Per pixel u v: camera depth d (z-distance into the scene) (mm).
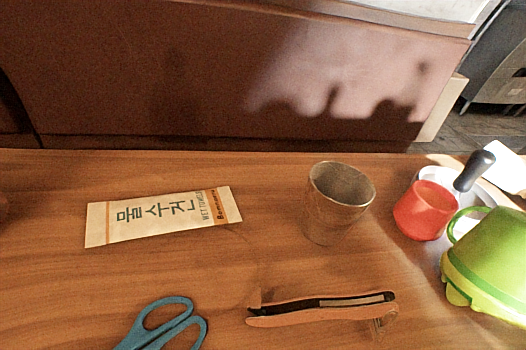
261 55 687
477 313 297
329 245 330
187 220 311
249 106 768
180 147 847
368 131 922
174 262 283
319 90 785
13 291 239
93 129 711
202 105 736
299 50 700
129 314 238
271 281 285
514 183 464
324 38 694
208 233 317
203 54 656
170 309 248
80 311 232
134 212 306
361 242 345
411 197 342
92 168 362
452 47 787
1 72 627
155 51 628
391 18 733
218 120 775
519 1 2447
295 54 704
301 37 680
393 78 812
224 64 682
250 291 274
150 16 581
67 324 224
